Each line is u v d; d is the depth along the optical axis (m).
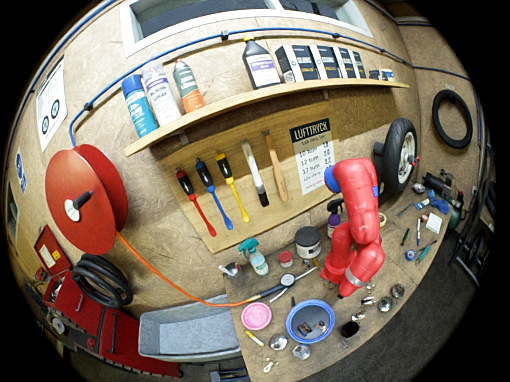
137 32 0.280
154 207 0.538
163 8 0.279
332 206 0.627
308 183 0.665
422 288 0.577
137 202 0.509
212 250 0.671
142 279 0.659
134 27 0.240
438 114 0.548
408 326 0.405
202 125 0.478
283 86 0.332
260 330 0.453
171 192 0.537
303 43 0.418
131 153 0.298
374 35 0.403
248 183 0.589
